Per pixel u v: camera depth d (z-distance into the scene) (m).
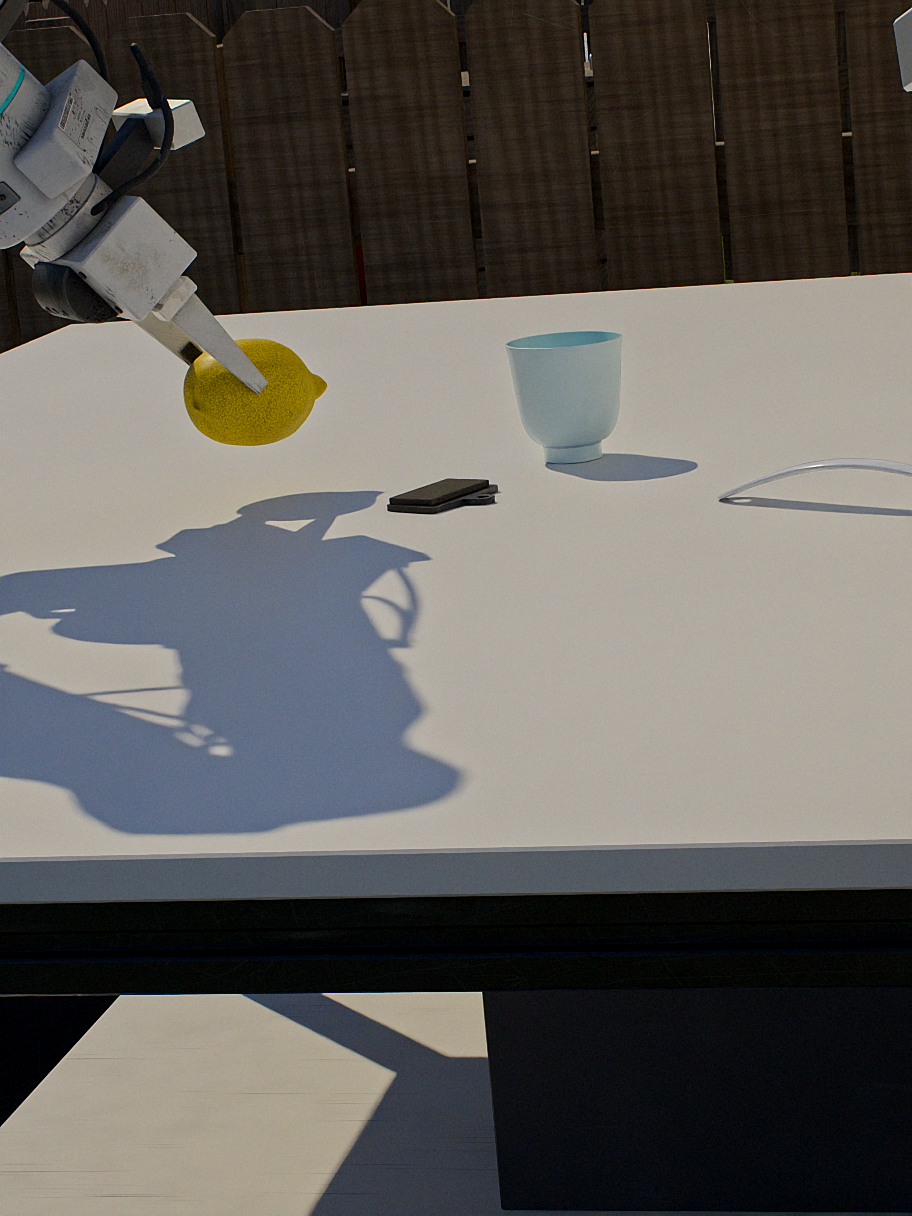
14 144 1.935
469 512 1.976
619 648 1.570
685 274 3.562
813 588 1.668
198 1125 2.764
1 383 2.806
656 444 2.169
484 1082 2.806
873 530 1.807
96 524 2.051
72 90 1.956
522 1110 2.497
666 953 1.251
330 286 3.652
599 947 1.263
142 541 1.976
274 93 3.613
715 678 1.490
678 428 2.228
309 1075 2.862
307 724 1.472
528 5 3.529
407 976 1.277
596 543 1.841
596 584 1.726
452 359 2.698
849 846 1.214
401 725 1.454
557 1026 2.474
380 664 1.581
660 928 1.260
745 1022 2.440
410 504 1.995
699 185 3.535
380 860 1.257
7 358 2.985
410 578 1.788
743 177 3.523
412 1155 2.652
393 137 3.596
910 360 2.455
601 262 9.165
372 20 3.570
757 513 1.889
